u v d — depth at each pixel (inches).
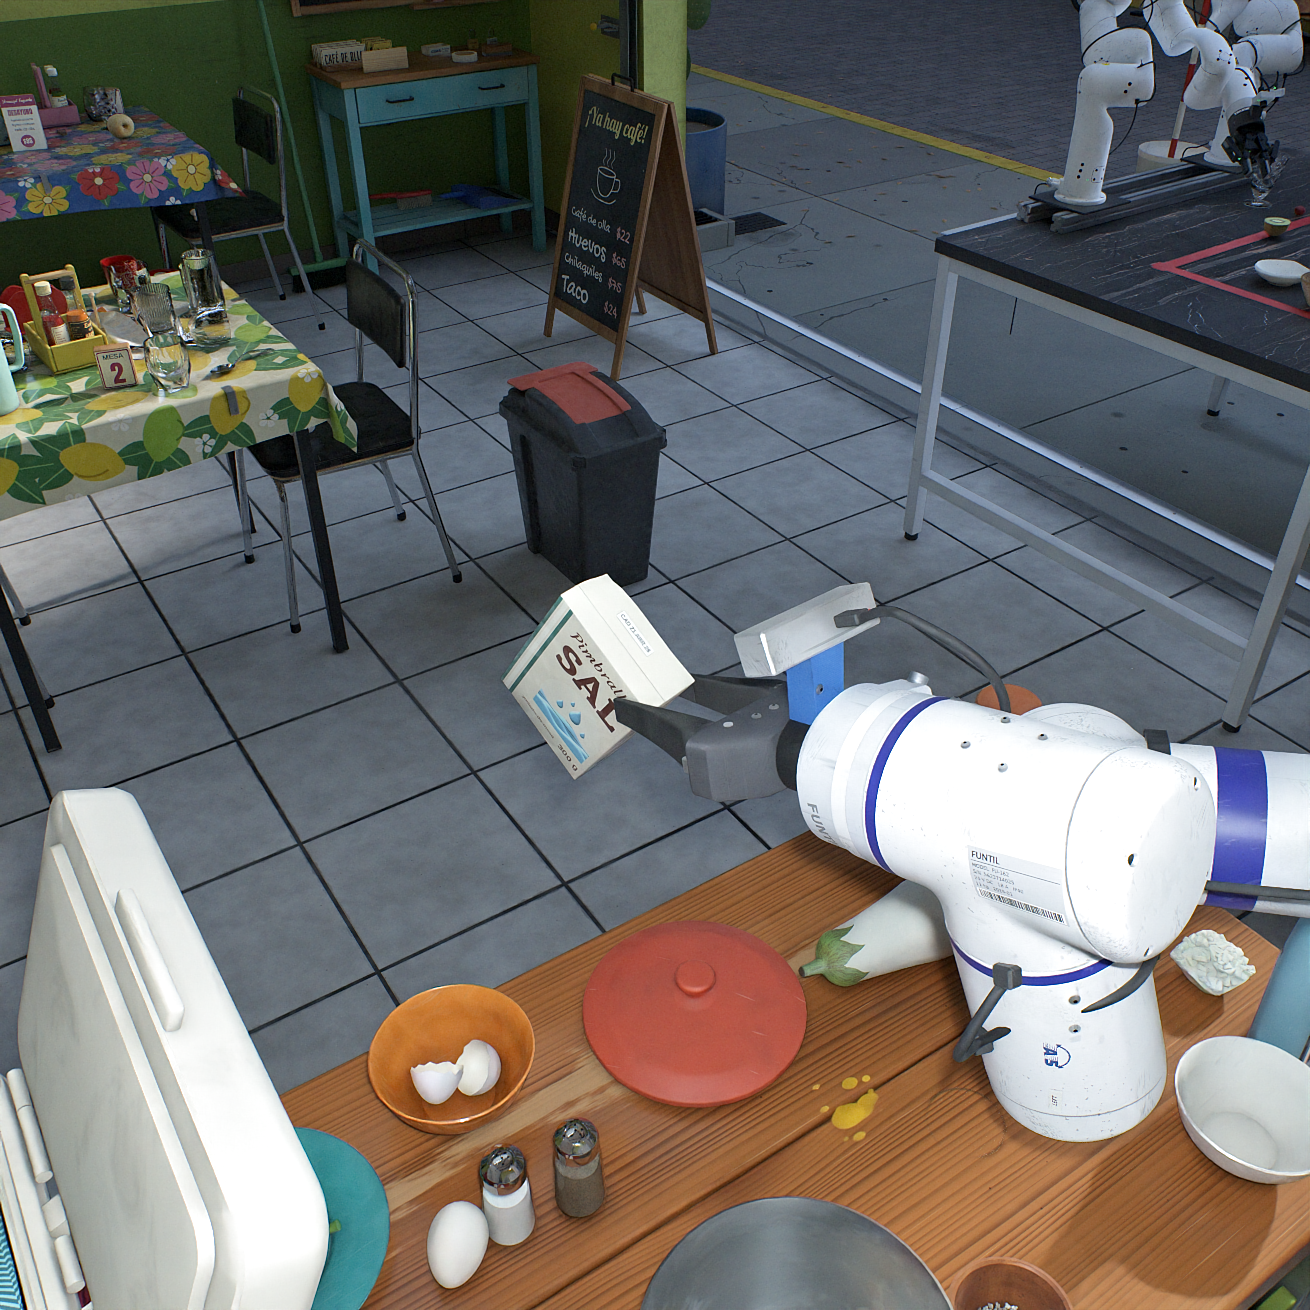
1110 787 21.92
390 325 117.66
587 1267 35.48
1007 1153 38.21
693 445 158.65
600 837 102.02
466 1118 36.53
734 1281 33.43
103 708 115.77
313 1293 20.48
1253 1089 39.11
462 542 139.59
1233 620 126.92
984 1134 38.74
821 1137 38.66
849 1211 32.80
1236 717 111.40
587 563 127.11
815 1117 39.25
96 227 190.55
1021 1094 26.89
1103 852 21.45
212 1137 20.42
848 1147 38.39
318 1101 39.73
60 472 97.12
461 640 124.39
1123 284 110.30
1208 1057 39.08
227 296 119.26
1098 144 120.05
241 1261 19.17
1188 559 136.37
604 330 174.50
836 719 26.51
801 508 145.60
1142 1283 34.99
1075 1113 26.42
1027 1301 33.72
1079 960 24.17
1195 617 112.18
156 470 101.29
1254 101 113.88
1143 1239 36.01
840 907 46.28
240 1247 19.19
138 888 25.13
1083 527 141.95
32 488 96.59
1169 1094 39.86
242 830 102.77
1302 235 121.06
